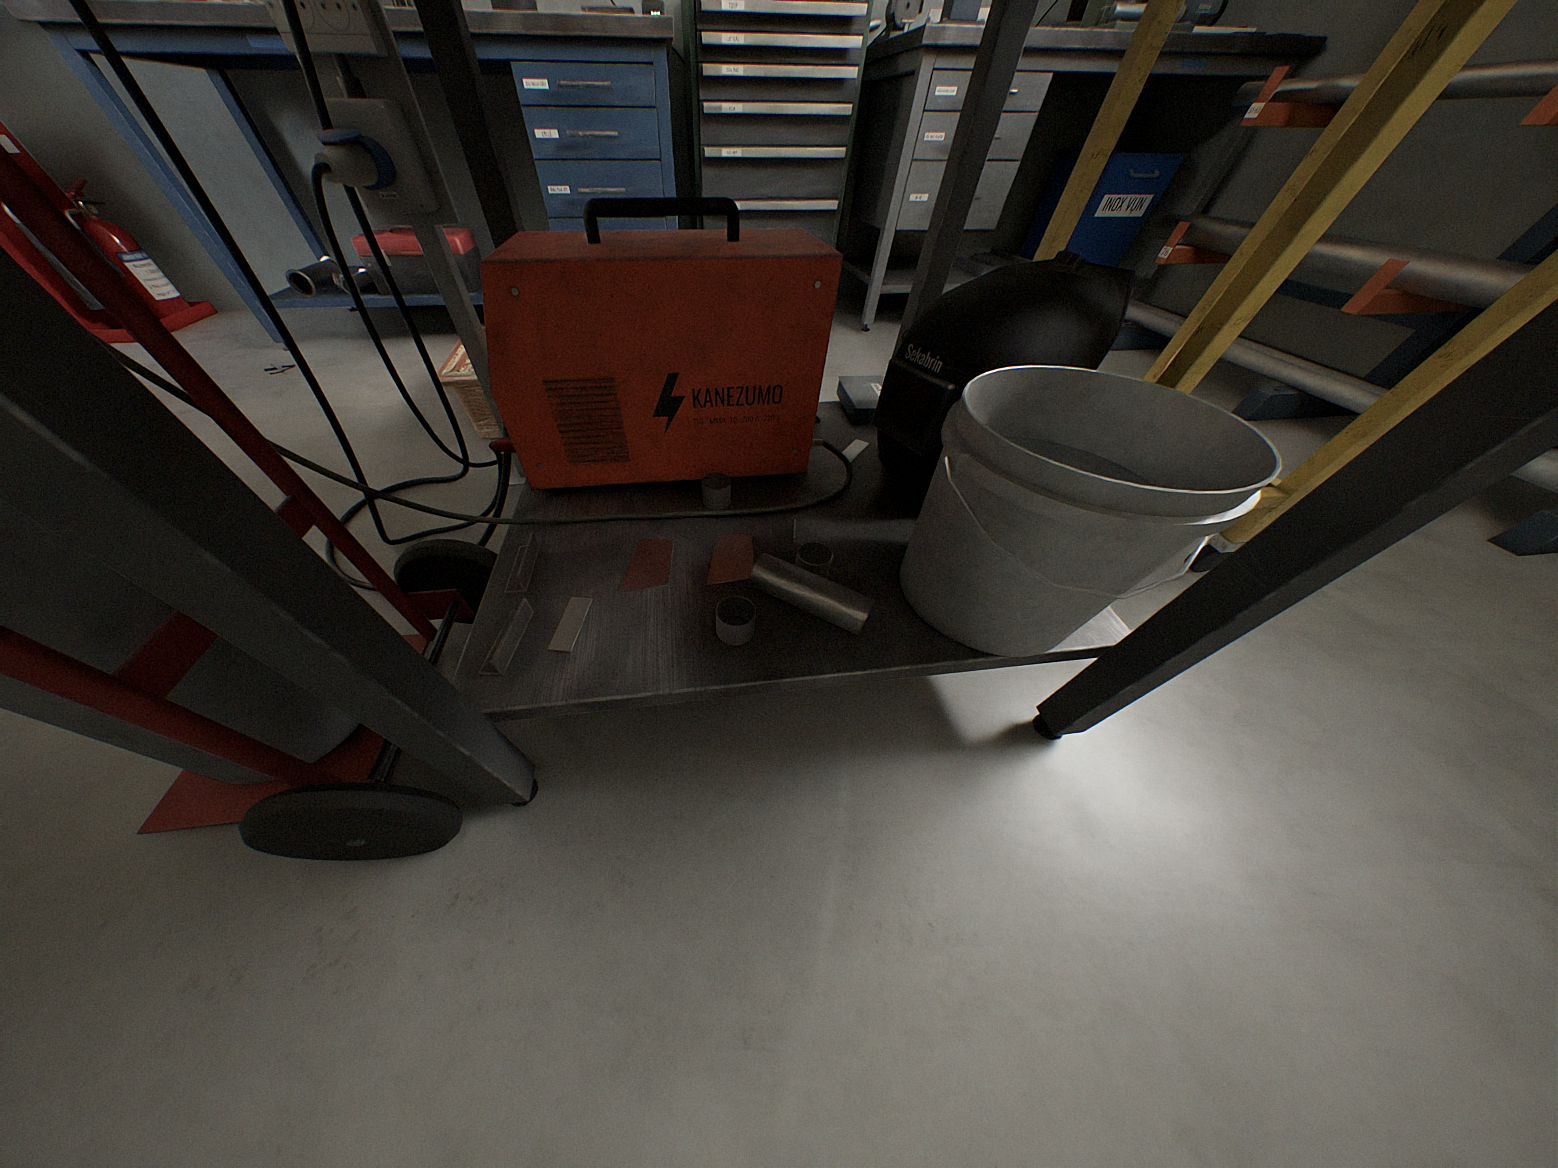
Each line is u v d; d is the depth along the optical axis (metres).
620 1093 0.409
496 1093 0.408
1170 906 0.510
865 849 0.549
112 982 0.460
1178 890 0.521
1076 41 1.360
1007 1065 0.423
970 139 0.692
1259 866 0.539
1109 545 0.358
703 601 0.572
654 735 0.651
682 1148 0.387
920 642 0.528
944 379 0.548
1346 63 1.404
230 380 1.553
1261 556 0.379
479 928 0.493
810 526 0.682
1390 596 0.856
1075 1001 0.454
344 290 1.654
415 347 1.797
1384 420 0.635
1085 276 0.536
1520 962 0.478
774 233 0.626
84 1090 0.408
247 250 1.980
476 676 0.492
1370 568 0.911
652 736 0.650
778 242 0.576
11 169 0.296
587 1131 0.393
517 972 0.467
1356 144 0.398
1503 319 0.537
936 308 0.568
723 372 0.609
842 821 0.571
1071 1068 0.421
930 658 0.512
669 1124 0.396
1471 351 0.561
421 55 1.246
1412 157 1.297
